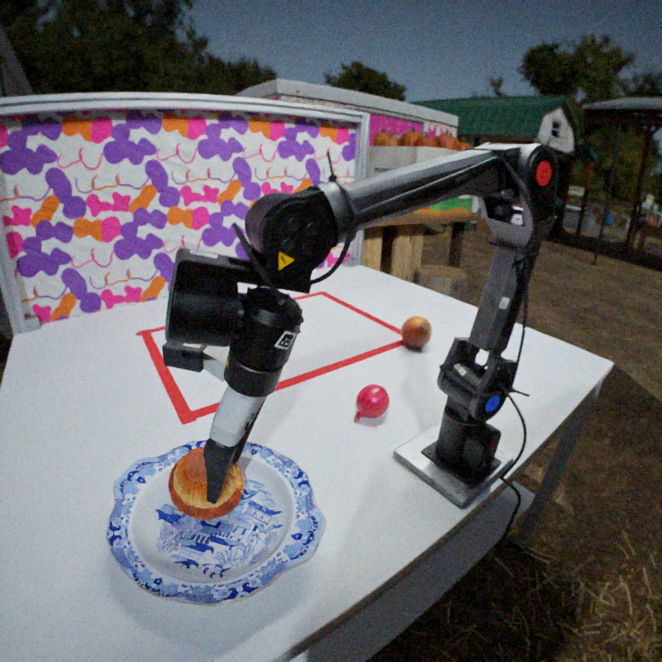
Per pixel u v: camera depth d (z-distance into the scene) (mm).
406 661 845
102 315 1012
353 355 866
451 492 483
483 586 1058
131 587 335
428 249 5852
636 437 1735
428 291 1329
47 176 817
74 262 943
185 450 481
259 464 481
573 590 1009
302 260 288
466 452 505
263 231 265
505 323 446
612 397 2105
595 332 3080
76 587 319
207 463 338
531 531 1120
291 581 369
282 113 1157
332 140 1344
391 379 777
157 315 1028
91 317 995
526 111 6337
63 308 961
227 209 1195
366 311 1121
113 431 568
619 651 793
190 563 364
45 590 306
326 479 518
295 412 660
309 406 679
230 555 381
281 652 295
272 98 4243
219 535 405
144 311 1052
